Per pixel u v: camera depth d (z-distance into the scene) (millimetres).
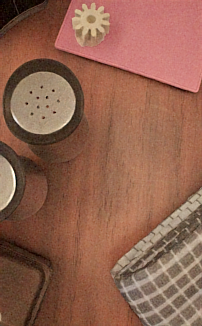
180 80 300
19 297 240
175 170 300
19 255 256
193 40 304
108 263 290
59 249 289
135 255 266
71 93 196
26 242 289
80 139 250
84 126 250
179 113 305
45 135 194
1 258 244
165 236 253
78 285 287
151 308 222
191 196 296
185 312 225
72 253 290
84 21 271
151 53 301
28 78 196
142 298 223
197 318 224
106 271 289
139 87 306
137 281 222
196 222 235
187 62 302
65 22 300
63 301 285
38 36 306
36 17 308
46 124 193
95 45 298
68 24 300
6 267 243
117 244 292
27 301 239
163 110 305
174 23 305
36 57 304
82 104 196
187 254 219
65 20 300
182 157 302
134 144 301
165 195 298
